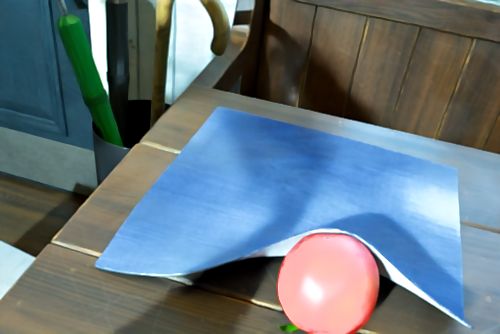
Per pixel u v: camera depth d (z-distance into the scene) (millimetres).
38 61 1222
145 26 1084
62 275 307
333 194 407
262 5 912
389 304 317
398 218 391
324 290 251
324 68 976
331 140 480
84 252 327
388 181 432
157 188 388
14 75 1266
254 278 323
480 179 455
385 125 1010
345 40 932
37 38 1184
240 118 495
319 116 521
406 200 412
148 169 409
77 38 850
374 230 375
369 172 441
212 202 381
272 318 298
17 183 1491
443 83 927
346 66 961
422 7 846
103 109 928
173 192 386
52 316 281
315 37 945
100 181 986
